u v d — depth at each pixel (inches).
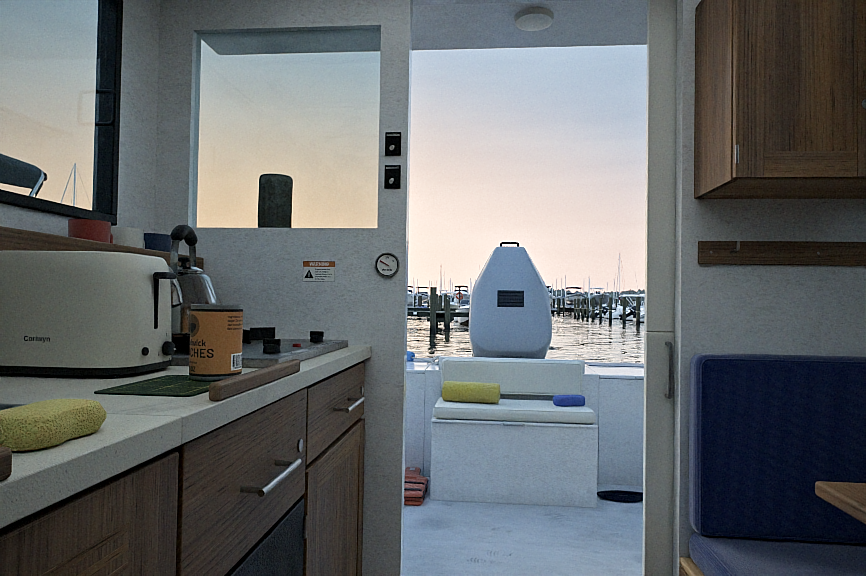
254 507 32.42
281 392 35.29
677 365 60.28
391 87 62.87
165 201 65.00
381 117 62.90
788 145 49.44
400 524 61.71
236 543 30.13
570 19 75.87
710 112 55.36
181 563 24.74
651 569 61.46
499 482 117.15
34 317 34.22
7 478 15.40
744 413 55.32
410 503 114.84
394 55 62.92
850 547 54.12
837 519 54.33
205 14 65.06
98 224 49.30
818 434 54.65
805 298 58.39
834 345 58.03
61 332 34.03
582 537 100.70
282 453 36.75
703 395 55.84
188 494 25.19
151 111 64.24
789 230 58.68
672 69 62.43
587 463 115.61
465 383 124.11
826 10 49.40
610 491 122.75
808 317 58.32
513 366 130.61
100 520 19.45
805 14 49.55
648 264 62.20
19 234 39.05
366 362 62.45
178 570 24.69
